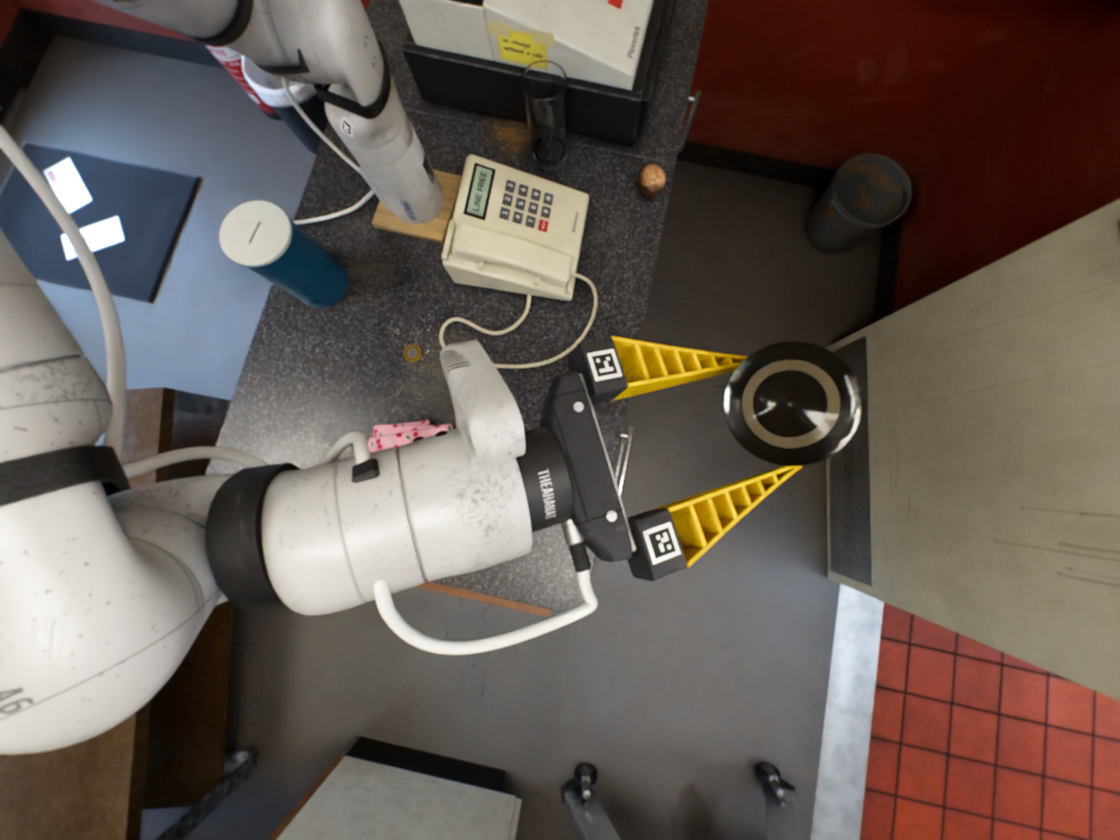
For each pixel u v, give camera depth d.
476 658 1.489
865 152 1.562
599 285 0.728
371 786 1.254
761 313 1.691
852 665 1.493
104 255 1.693
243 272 1.695
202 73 1.829
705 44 1.312
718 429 1.619
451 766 1.401
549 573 0.656
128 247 1.700
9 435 0.137
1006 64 1.192
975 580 0.973
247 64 1.491
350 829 1.107
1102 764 1.458
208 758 1.288
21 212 1.717
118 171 1.745
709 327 1.680
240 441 0.682
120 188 1.736
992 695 1.488
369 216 0.743
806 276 1.716
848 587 1.532
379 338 0.710
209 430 1.431
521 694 1.473
